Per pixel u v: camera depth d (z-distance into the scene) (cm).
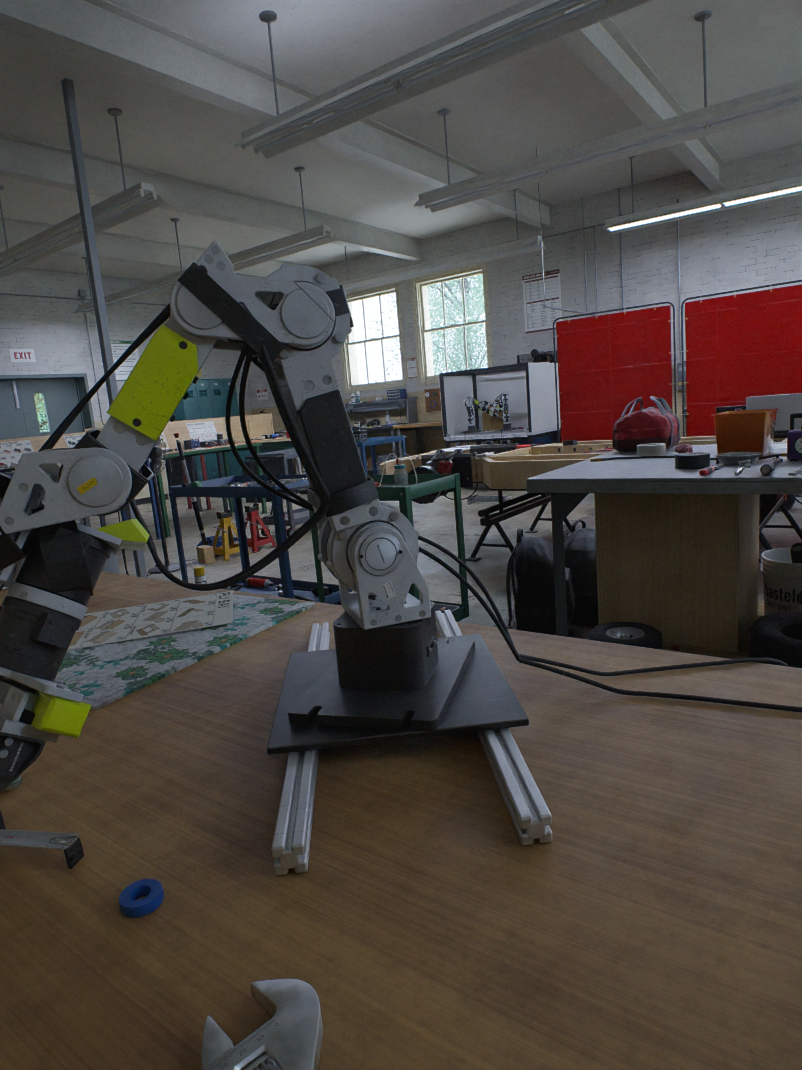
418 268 892.0
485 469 471.7
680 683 61.2
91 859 43.1
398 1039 28.8
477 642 69.2
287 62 468.3
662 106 573.6
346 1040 28.9
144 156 608.5
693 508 252.1
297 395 52.0
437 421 1056.7
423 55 348.6
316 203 797.4
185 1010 31.1
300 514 691.4
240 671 74.1
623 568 273.2
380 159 592.7
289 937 35.2
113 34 389.3
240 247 968.1
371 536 54.3
